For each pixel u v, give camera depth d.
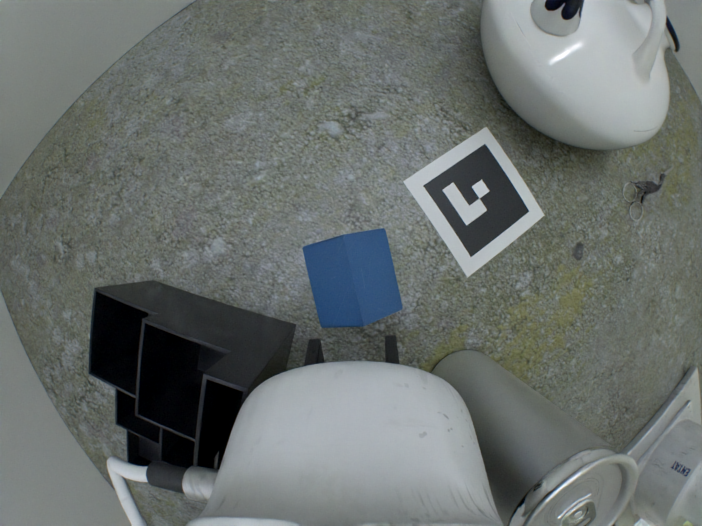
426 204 0.229
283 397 0.079
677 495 0.147
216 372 0.115
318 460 0.060
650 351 0.231
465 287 0.230
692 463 0.154
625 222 0.230
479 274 0.230
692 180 0.231
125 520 0.211
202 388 0.111
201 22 0.228
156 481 0.072
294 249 0.229
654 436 0.220
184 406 0.170
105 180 0.228
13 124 0.180
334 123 0.229
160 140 0.228
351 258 0.142
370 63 0.229
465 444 0.069
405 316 0.230
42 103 0.194
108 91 0.228
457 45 0.229
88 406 0.229
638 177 0.230
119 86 0.228
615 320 0.231
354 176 0.229
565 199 0.230
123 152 0.228
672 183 0.230
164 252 0.229
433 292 0.230
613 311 0.231
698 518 0.108
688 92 0.230
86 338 0.229
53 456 0.189
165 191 0.229
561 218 0.230
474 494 0.055
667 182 0.230
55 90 0.196
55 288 0.228
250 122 0.229
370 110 0.229
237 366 0.127
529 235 0.230
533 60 0.148
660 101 0.136
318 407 0.073
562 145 0.230
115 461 0.076
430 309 0.230
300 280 0.229
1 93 0.144
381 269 0.153
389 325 0.230
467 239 0.229
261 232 0.229
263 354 0.151
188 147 0.228
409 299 0.230
